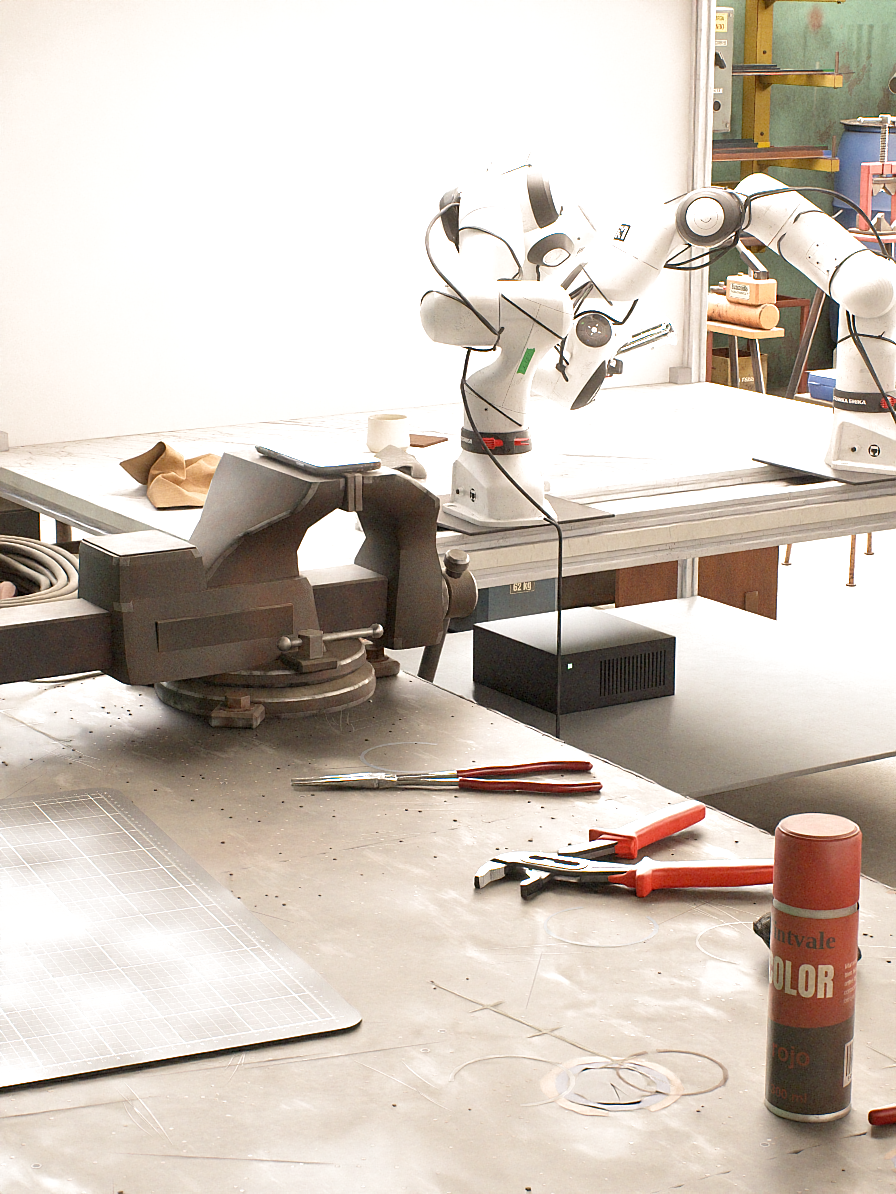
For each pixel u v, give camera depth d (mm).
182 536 4403
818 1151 1634
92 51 5151
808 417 5619
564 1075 1745
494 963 1943
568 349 4953
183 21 5244
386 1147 1637
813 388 7388
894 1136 1656
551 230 4971
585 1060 1769
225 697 2554
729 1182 1592
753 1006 1864
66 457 5114
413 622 2697
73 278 5225
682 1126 1669
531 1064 1763
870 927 2020
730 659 5632
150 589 2531
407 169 5596
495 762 2438
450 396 5771
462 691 5370
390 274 5625
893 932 2009
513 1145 1641
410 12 5524
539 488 4354
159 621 2532
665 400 5834
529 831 2242
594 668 5225
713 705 5276
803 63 10580
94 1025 1816
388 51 5514
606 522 4453
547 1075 1745
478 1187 1584
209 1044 1785
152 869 2132
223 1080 1735
